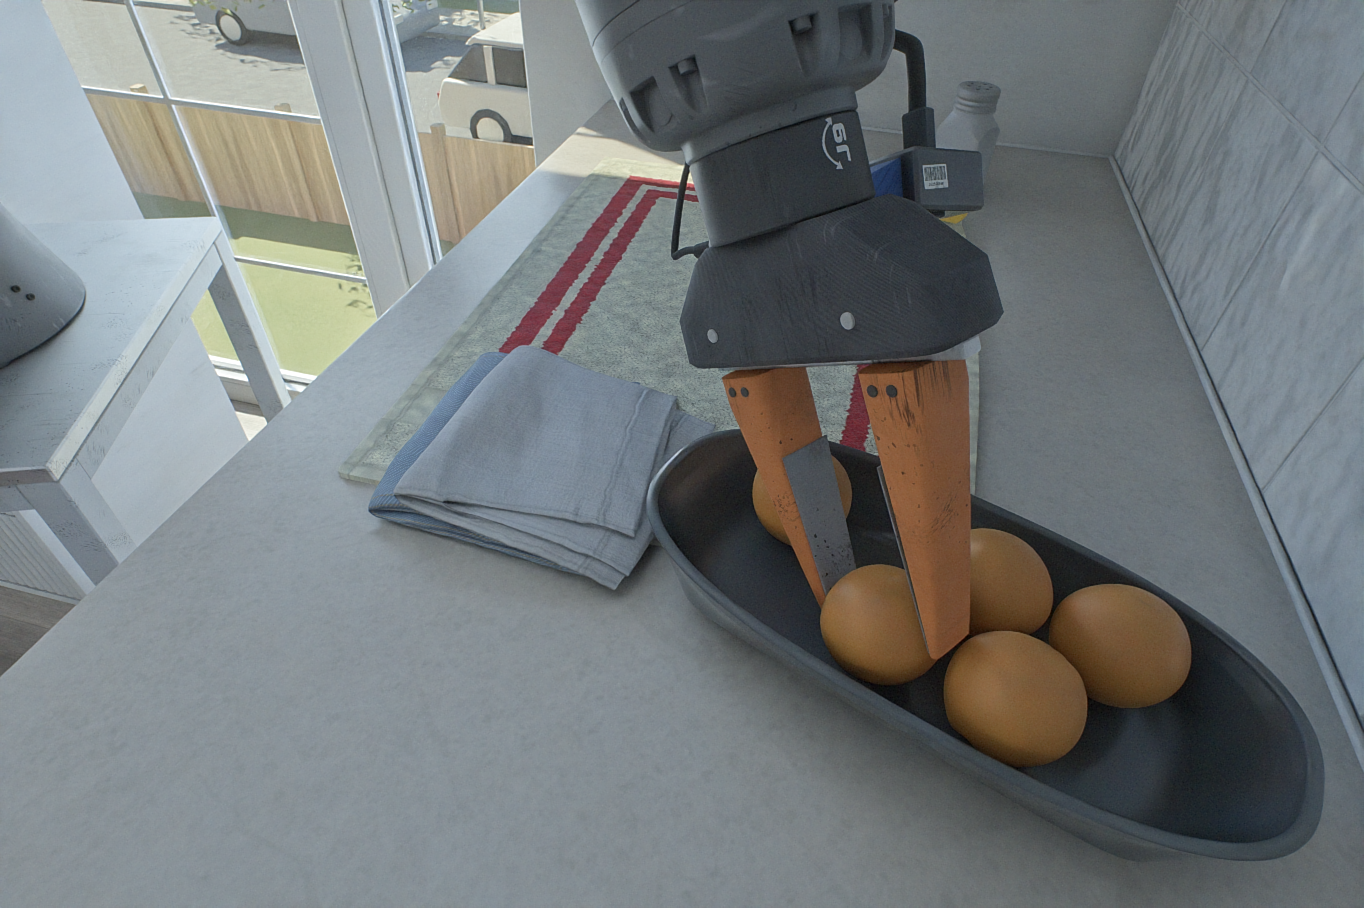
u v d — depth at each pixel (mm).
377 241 1476
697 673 351
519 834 296
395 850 291
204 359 1379
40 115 1031
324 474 441
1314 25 489
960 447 265
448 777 312
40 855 286
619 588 386
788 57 222
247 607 371
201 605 371
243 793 305
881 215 245
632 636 365
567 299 584
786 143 244
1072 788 305
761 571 379
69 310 695
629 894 282
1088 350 560
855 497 396
